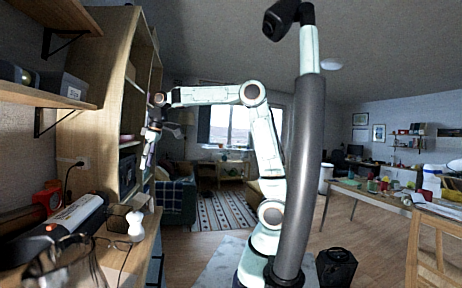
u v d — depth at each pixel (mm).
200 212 2150
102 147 632
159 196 1579
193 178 2469
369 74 2211
